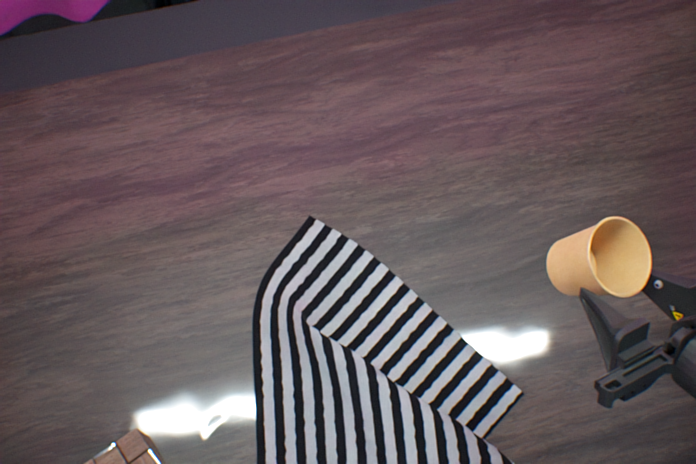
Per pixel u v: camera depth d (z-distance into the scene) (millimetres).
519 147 1277
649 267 889
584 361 1211
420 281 1235
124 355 1212
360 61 1305
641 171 1270
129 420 1193
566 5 1325
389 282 1233
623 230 899
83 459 1182
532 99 1293
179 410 1196
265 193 1262
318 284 1232
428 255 1243
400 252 1243
